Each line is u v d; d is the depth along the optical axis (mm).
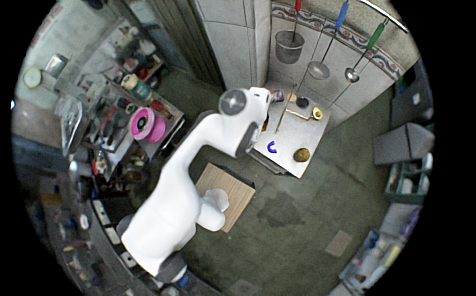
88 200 972
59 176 2660
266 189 1336
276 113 795
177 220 202
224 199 798
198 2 434
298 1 299
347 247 835
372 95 394
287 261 1007
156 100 1059
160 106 1030
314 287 748
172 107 1090
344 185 1112
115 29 1159
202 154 1610
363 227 849
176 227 198
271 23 507
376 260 432
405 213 449
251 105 290
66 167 1748
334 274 739
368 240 746
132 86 933
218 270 1130
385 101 1155
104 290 1091
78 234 1731
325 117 712
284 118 775
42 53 450
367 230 808
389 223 618
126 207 1409
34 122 915
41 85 617
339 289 556
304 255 981
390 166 927
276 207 1253
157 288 702
